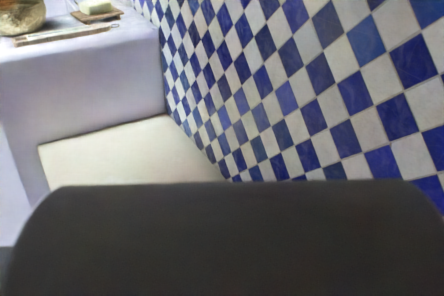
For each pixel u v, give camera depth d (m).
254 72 0.760
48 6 1.755
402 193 0.063
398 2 0.451
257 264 0.053
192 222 0.058
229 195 0.064
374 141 0.541
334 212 0.059
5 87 1.020
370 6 0.485
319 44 0.582
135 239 0.056
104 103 1.173
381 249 0.054
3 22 1.025
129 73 1.164
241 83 0.812
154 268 0.053
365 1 0.490
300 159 0.706
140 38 1.127
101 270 0.053
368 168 0.566
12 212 1.239
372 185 0.066
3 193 1.195
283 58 0.666
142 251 0.055
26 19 1.041
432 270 0.053
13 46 1.017
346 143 0.591
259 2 0.682
